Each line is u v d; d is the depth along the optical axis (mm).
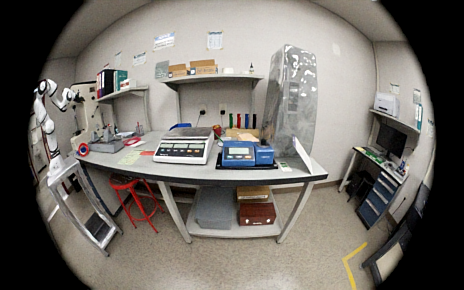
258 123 1192
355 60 824
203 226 879
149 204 1253
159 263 624
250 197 1159
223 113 1104
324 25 717
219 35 870
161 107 1124
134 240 750
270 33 850
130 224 907
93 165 518
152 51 888
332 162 1372
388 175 519
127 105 1094
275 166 575
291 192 1531
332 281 335
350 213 967
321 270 498
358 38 657
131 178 751
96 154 626
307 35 815
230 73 797
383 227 469
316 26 746
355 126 1168
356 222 806
